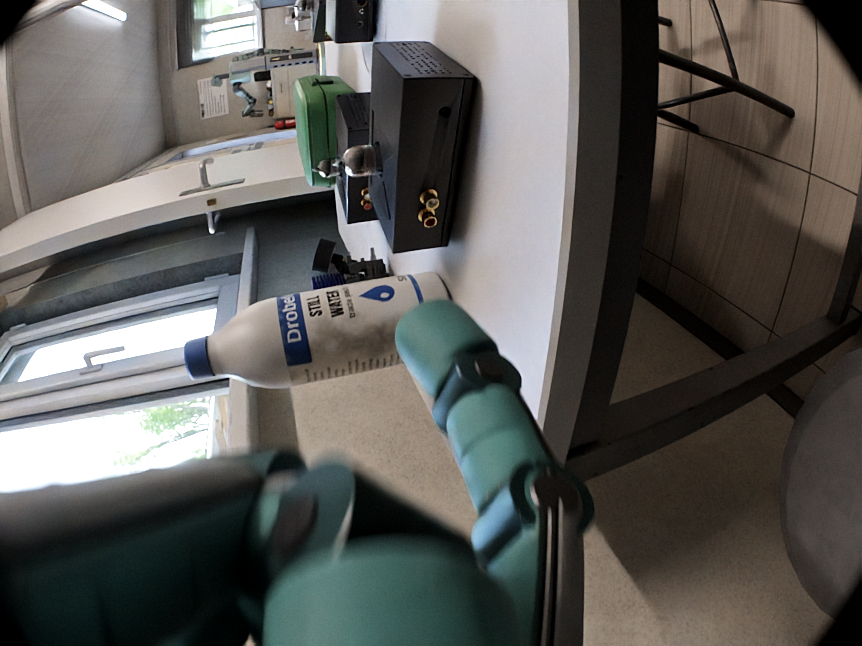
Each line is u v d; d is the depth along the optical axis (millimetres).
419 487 581
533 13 154
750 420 629
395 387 766
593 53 142
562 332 207
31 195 1357
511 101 194
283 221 1608
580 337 212
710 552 437
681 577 417
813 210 553
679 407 352
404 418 699
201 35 4696
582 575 65
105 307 1203
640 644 355
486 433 89
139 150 4143
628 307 265
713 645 326
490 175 234
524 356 239
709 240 841
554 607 56
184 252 1407
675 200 915
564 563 63
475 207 262
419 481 590
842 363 253
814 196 543
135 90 3860
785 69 502
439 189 271
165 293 1256
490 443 87
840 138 444
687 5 654
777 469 526
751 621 335
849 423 239
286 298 318
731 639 325
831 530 247
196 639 51
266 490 50
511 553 66
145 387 911
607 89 152
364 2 356
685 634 350
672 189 915
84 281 1275
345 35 377
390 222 291
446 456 628
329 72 740
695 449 594
